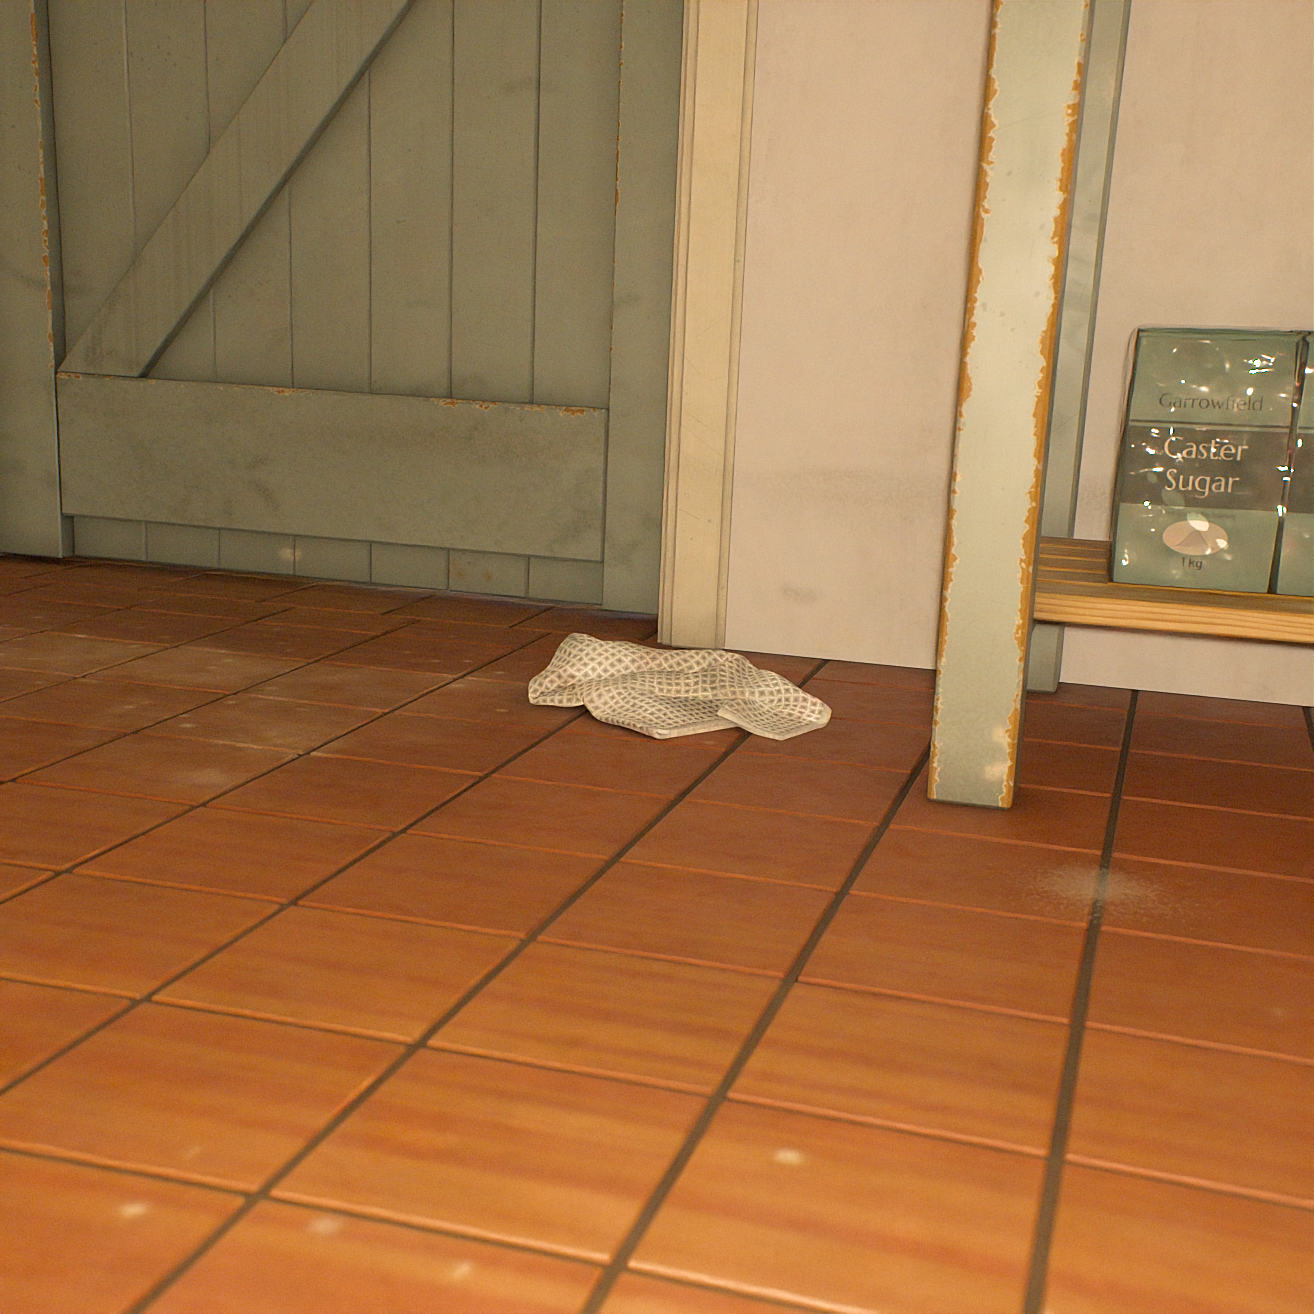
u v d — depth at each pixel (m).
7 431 2.137
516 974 0.935
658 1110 0.788
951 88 1.642
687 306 1.734
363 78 1.942
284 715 1.465
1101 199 1.564
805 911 1.048
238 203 1.993
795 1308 0.647
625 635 1.861
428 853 1.126
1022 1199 0.726
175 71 2.007
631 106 1.837
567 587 1.989
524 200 1.915
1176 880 1.136
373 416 1.993
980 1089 0.823
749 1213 0.705
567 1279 0.654
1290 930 1.055
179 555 2.130
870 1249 0.683
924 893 1.089
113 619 1.835
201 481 2.075
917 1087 0.822
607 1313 0.634
